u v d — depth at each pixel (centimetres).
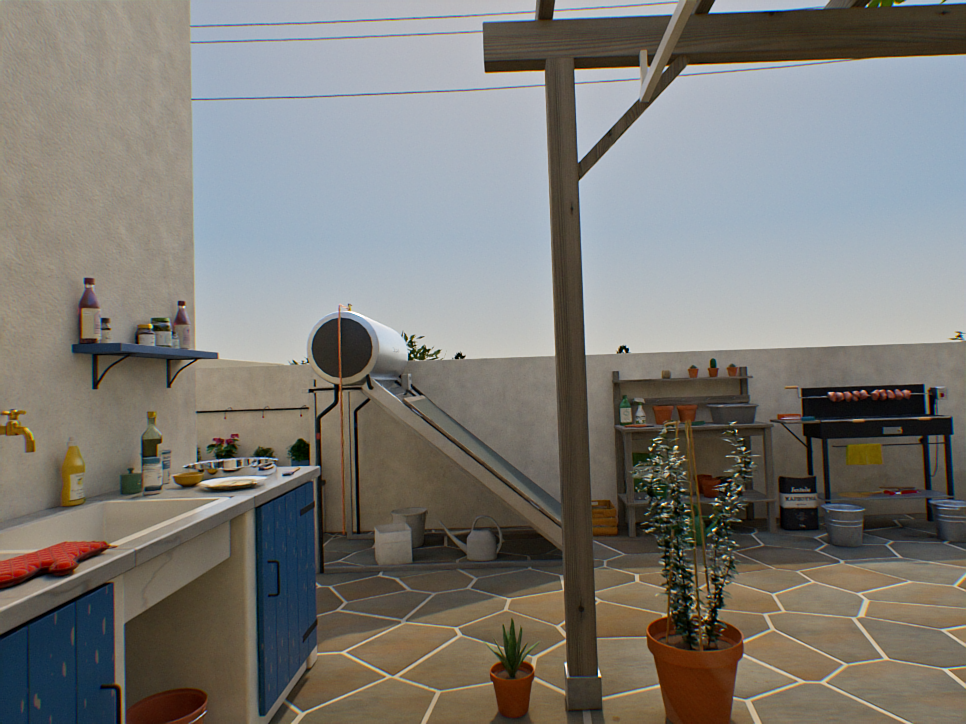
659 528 243.6
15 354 194.2
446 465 547.3
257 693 221.9
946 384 545.6
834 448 544.5
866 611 326.2
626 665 274.1
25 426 197.2
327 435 549.3
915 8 248.7
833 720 225.5
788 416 506.7
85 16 233.0
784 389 546.8
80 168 227.3
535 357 550.1
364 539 516.5
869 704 236.3
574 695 238.5
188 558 186.2
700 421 506.4
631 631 310.4
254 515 224.6
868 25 248.6
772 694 245.1
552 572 410.6
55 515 194.1
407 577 410.5
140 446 258.3
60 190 216.6
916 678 253.7
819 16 248.9
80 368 223.6
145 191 268.3
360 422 549.5
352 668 280.5
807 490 497.3
